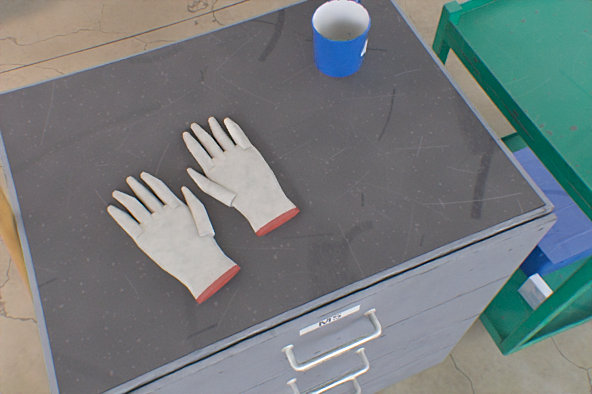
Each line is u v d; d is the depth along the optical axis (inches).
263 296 30.05
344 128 35.35
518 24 45.60
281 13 40.40
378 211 32.38
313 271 30.67
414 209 32.38
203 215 31.80
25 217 32.84
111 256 31.47
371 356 43.36
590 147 39.79
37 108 36.69
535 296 57.92
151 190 33.50
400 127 35.25
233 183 32.81
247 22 40.06
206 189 32.89
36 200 33.37
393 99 36.35
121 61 38.53
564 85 42.49
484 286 39.11
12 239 34.04
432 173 33.53
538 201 32.42
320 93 36.78
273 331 29.48
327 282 30.34
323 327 31.67
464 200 32.58
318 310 29.96
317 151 34.55
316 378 41.73
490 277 37.65
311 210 32.53
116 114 36.34
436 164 33.83
